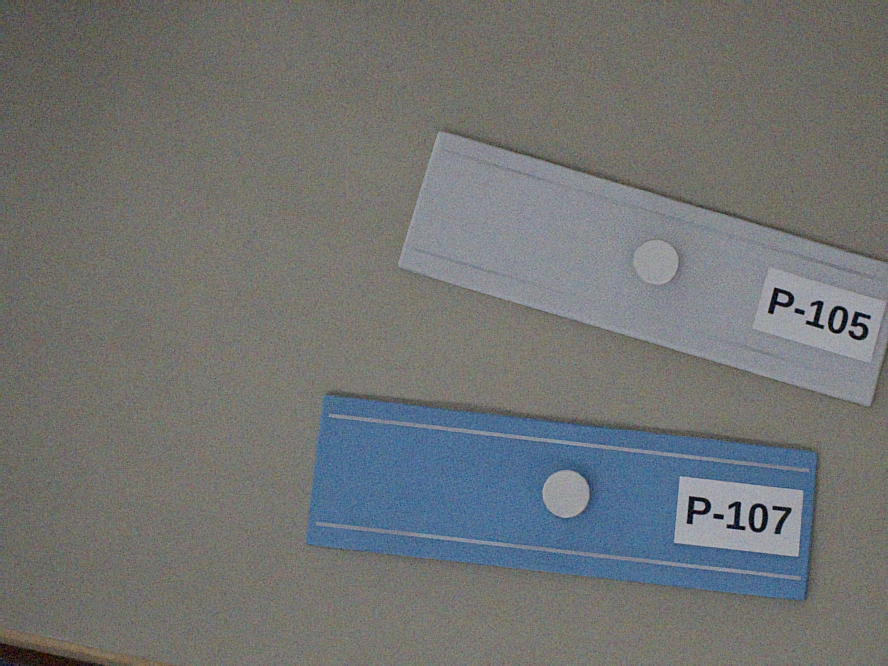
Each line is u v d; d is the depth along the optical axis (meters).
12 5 0.597
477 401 0.585
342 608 0.572
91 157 0.591
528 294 0.588
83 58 0.596
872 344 0.591
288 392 0.582
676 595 0.578
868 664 0.578
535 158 0.596
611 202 0.594
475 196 0.592
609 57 0.605
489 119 0.600
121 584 0.570
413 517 0.575
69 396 0.578
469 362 0.587
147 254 0.587
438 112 0.599
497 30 0.605
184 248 0.588
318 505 0.574
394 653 0.571
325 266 0.589
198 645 0.568
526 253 0.590
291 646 0.569
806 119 0.605
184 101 0.595
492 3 0.606
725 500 0.580
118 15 0.599
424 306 0.589
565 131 0.600
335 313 0.587
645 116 0.603
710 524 0.579
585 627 0.575
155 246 0.587
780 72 0.608
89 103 0.594
